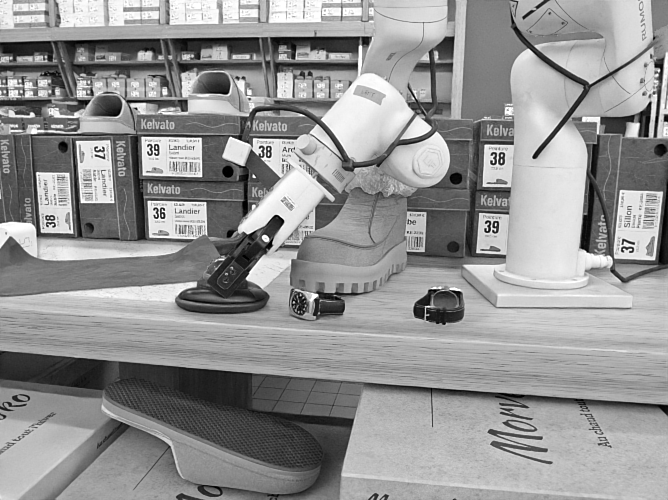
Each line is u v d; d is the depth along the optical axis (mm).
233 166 1086
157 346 675
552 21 695
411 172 711
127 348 681
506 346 613
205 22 6252
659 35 5291
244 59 6517
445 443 544
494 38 5720
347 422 841
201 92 1254
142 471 705
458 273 927
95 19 6422
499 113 5837
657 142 984
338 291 769
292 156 1076
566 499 467
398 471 496
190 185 1117
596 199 1012
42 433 755
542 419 594
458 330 650
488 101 5833
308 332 643
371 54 708
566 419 595
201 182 1113
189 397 717
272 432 687
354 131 678
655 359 592
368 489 489
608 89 690
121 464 718
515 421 589
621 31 648
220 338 661
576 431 570
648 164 992
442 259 1033
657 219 1005
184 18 6283
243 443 650
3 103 7327
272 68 6357
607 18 649
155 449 755
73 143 1135
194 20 6281
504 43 5714
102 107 1285
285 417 852
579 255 794
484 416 599
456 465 506
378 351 635
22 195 1160
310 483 655
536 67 745
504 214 1038
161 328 670
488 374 621
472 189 1106
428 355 627
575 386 609
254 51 6739
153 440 777
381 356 636
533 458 519
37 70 7180
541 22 704
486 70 5784
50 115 6441
